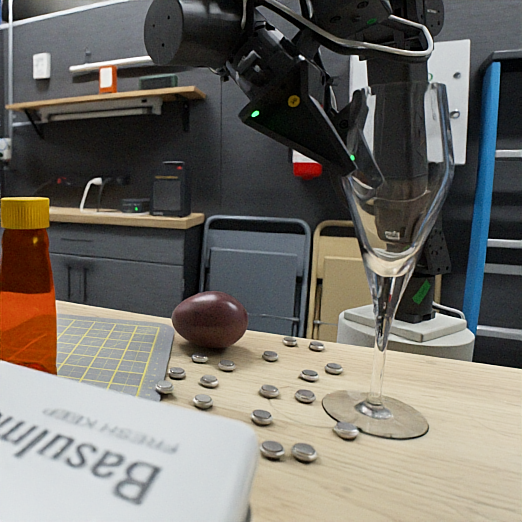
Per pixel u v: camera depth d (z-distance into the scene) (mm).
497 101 1278
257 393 348
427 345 462
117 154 2195
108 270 1954
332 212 1703
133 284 1895
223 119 1907
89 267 2004
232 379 375
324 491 230
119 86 2157
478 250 1291
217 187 1948
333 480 238
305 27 340
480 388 332
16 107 2256
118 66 2150
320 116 290
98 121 2235
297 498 226
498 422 283
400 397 327
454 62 1339
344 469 247
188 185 1830
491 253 1426
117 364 407
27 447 158
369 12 310
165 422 174
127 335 483
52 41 2338
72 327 511
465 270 1472
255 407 326
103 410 185
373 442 272
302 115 307
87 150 2283
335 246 1680
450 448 259
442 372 365
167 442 160
